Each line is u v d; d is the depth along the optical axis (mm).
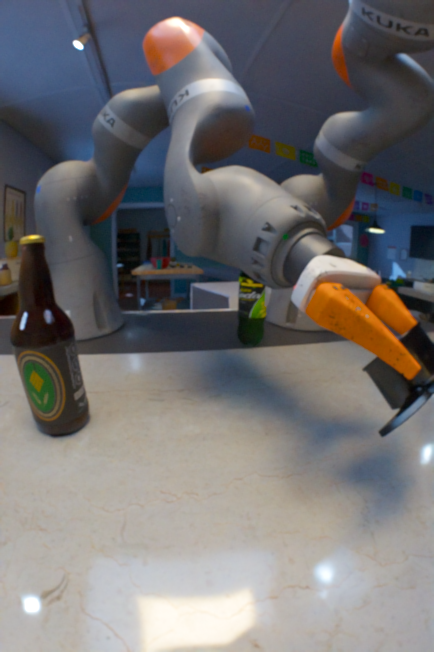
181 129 254
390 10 73
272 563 118
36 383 201
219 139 279
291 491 182
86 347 483
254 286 478
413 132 275
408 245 5032
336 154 409
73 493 162
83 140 2280
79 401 241
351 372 404
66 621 56
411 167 2355
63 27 558
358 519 142
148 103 350
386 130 297
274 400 327
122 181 505
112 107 340
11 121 1382
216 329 633
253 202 225
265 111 1872
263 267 228
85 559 107
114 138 382
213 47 267
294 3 531
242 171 249
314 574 104
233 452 233
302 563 115
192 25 221
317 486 184
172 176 249
